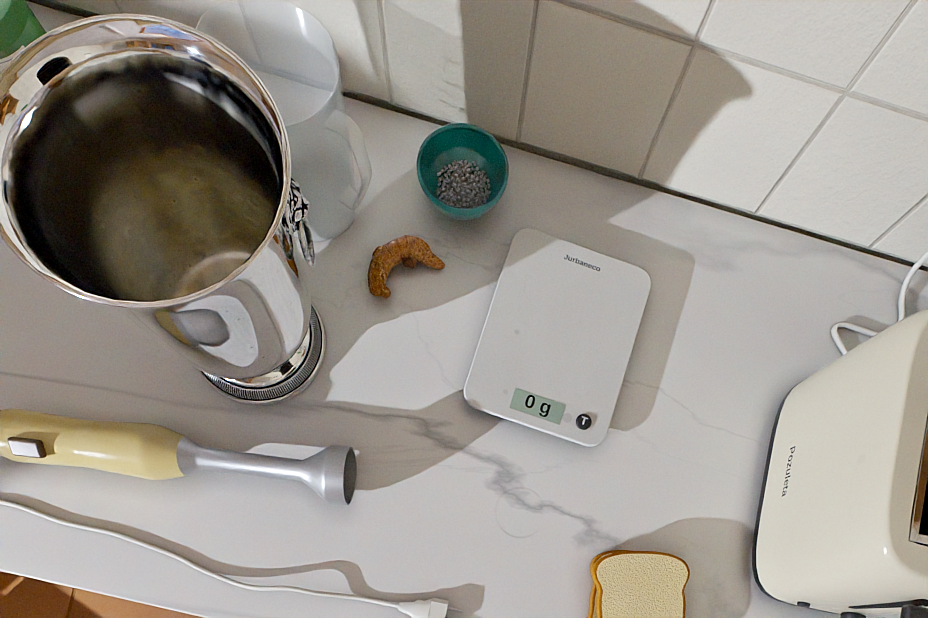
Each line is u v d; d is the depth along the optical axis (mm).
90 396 581
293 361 576
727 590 630
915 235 626
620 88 542
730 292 643
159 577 580
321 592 580
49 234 391
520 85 562
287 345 507
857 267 657
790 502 567
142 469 540
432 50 548
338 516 597
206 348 455
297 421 597
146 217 481
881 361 480
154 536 581
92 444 530
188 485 586
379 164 615
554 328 606
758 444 639
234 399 588
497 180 597
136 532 580
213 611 583
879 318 657
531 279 606
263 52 591
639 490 626
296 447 596
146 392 585
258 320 446
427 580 603
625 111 563
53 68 370
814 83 498
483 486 611
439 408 610
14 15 507
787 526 565
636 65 517
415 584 601
